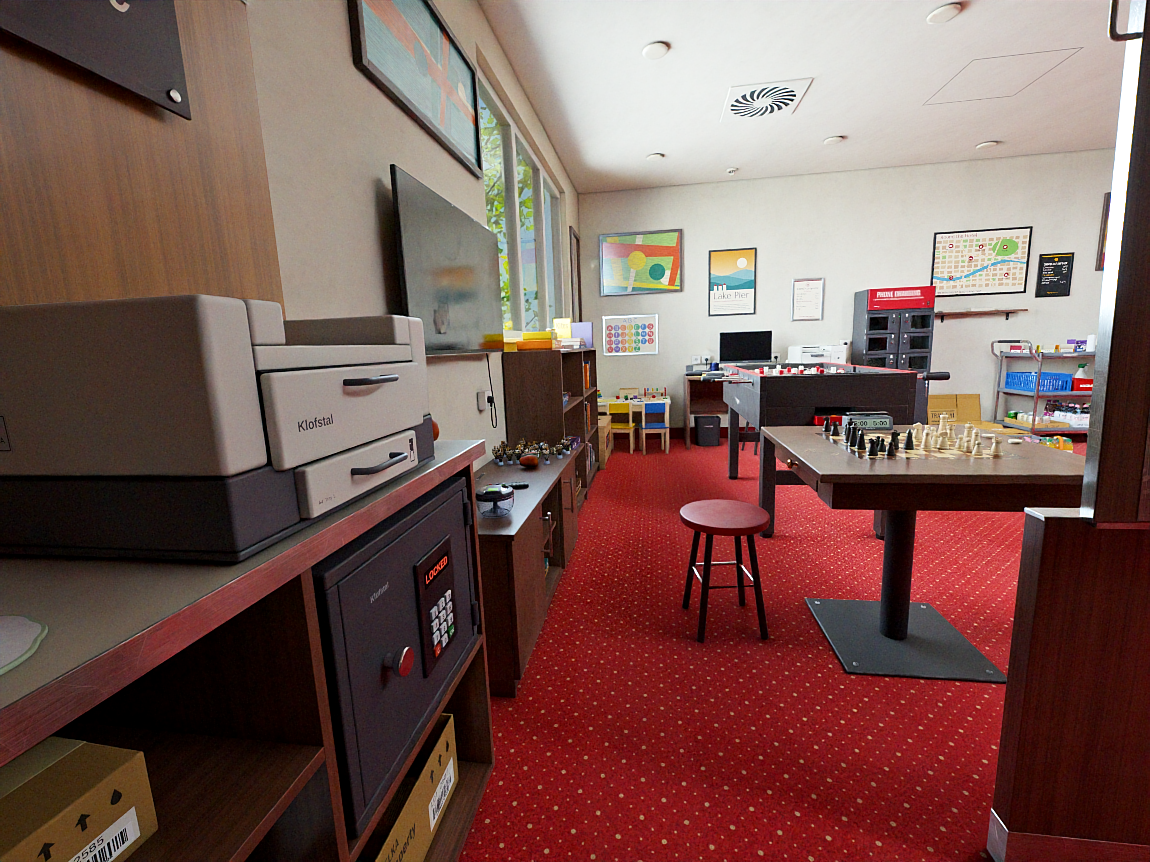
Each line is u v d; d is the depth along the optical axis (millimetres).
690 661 1706
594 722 1446
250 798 526
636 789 1223
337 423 582
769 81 3216
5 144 623
